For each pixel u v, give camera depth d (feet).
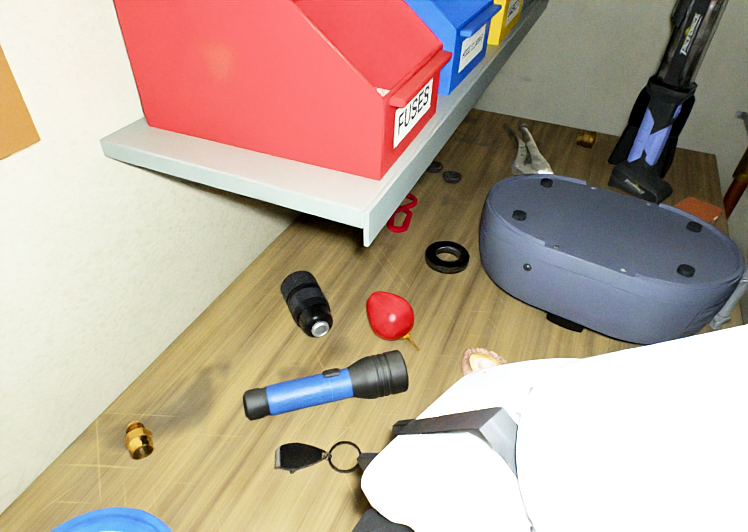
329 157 1.266
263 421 1.668
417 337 1.967
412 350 1.917
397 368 1.675
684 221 2.085
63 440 1.576
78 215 1.398
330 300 2.113
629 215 2.091
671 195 2.823
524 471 0.545
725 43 3.401
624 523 0.435
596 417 0.477
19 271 1.284
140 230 1.626
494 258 2.042
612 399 0.472
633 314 1.780
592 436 0.473
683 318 1.759
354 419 1.682
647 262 1.802
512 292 2.042
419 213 2.625
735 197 3.451
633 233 1.968
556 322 2.019
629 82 3.768
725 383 0.382
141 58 1.316
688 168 3.068
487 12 1.745
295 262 2.297
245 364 1.846
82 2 1.238
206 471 1.532
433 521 0.652
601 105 3.939
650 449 0.414
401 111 1.251
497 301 2.134
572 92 3.970
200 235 1.915
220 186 1.293
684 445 0.389
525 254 1.892
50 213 1.318
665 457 0.401
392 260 2.325
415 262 2.318
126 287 1.640
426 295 2.151
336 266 2.282
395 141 1.271
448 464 0.657
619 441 0.444
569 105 4.035
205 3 1.149
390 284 2.199
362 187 1.225
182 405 1.707
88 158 1.376
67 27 1.222
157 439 1.609
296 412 1.697
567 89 3.972
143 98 1.396
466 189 2.818
